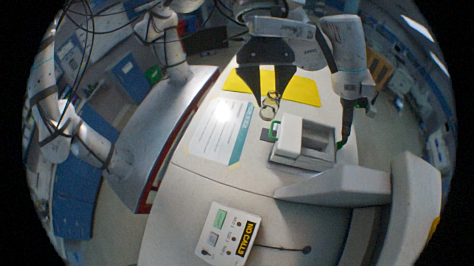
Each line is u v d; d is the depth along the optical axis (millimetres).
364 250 106
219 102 569
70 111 131
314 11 2260
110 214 813
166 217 328
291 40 191
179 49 498
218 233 276
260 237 295
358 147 1131
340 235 248
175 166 426
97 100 1066
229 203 357
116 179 339
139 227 809
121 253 548
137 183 373
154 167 421
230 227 279
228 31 3286
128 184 368
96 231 586
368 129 1241
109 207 861
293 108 531
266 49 174
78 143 165
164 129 494
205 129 499
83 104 635
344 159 393
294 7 117
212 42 2131
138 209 334
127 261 507
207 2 2482
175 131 516
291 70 201
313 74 671
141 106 591
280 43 171
